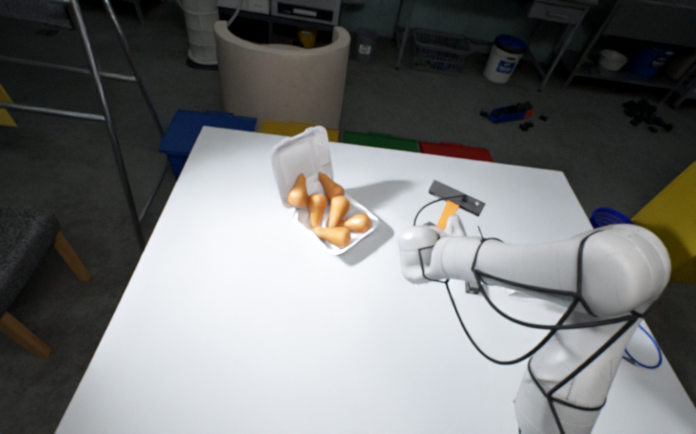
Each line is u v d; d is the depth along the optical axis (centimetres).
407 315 110.3
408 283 117.9
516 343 109.8
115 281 179.3
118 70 295.0
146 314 98.3
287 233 123.4
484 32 414.2
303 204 120.9
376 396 93.8
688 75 388.5
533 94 381.5
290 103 218.0
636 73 404.7
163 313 99.2
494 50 370.0
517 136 323.2
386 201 140.6
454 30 412.7
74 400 83.4
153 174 228.5
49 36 310.6
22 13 128.0
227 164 140.4
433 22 406.6
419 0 390.4
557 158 310.4
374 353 101.1
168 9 378.9
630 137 353.2
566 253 40.4
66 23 130.0
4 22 312.7
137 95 277.8
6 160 217.8
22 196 203.2
